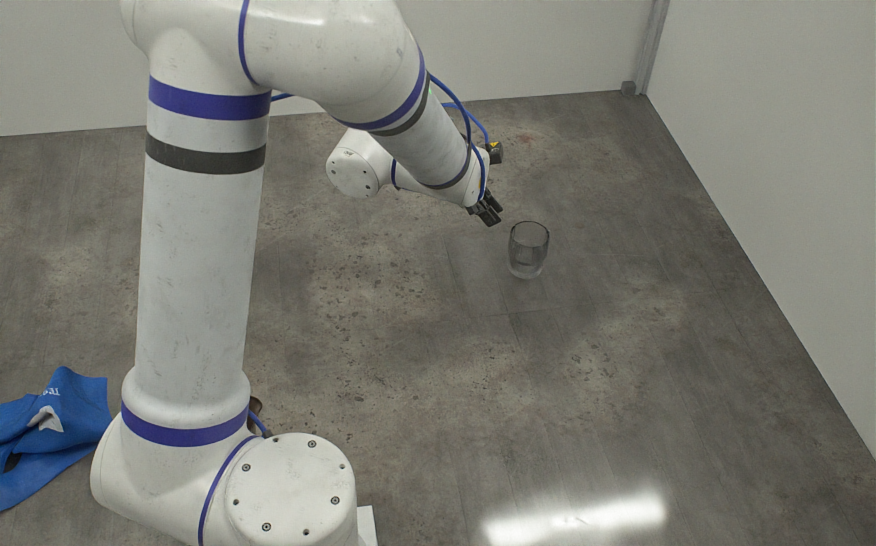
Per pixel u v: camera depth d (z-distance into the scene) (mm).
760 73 1638
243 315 1017
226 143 889
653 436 1434
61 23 1796
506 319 1610
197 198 905
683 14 1924
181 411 1010
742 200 1751
